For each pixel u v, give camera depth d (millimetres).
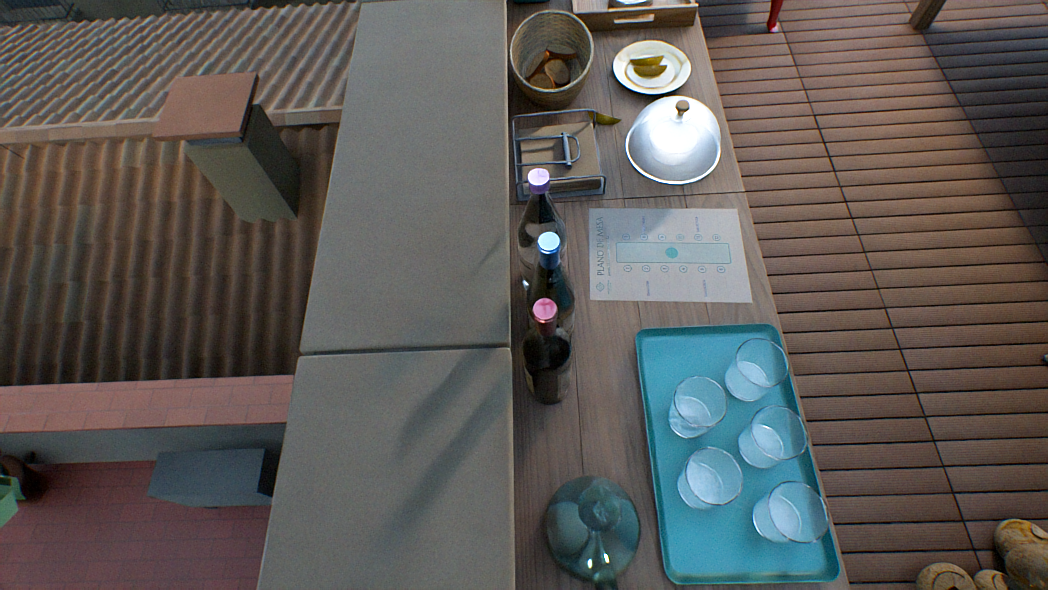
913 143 2281
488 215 902
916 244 2060
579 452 929
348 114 1032
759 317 1022
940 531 1614
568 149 1179
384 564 669
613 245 1115
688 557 843
